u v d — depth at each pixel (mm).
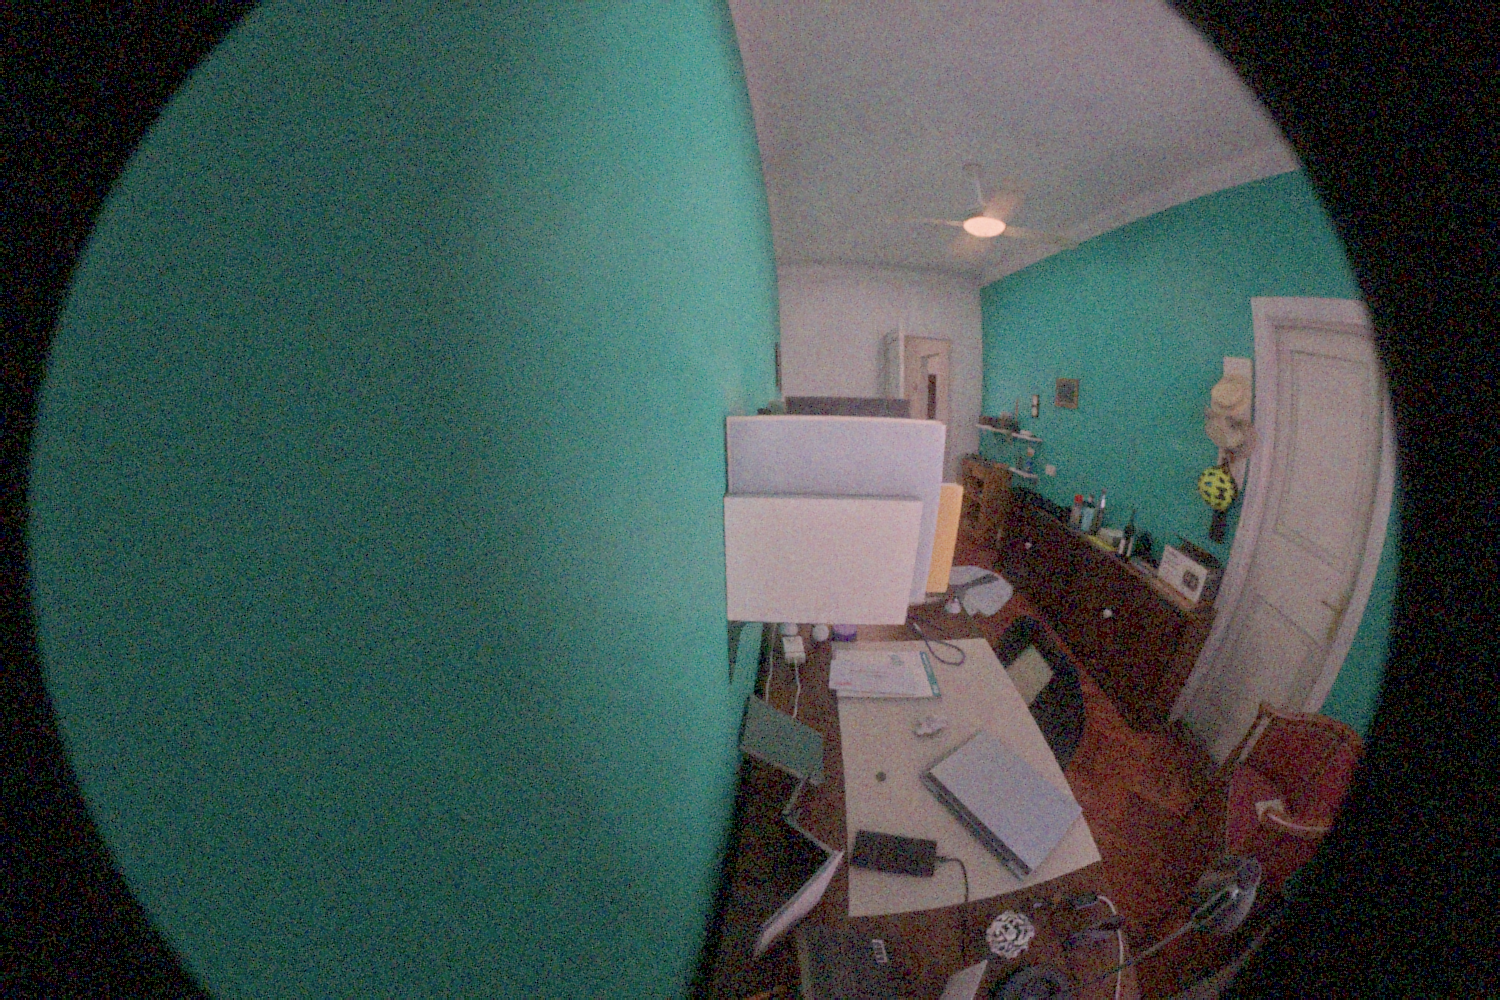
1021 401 2913
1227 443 643
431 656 70
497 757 87
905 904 390
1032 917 272
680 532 275
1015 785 533
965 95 771
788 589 462
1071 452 2212
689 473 296
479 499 88
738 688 651
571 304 121
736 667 612
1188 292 734
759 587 468
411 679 63
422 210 52
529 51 55
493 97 55
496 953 59
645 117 152
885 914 383
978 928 301
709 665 388
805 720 855
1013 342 2886
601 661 155
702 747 360
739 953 357
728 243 460
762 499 432
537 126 77
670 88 181
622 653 177
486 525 91
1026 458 2918
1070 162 880
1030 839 407
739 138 604
